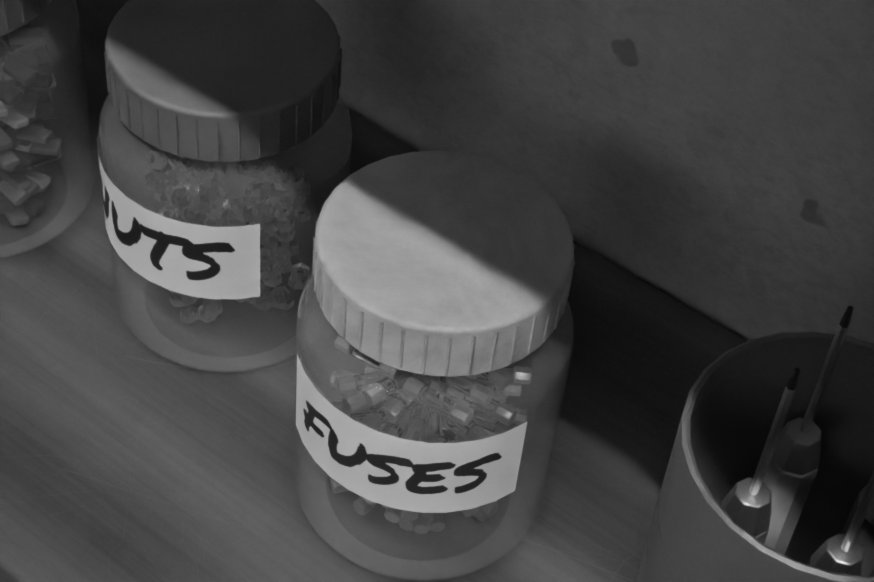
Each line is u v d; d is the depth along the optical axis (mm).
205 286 483
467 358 403
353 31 588
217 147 449
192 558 469
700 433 420
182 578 464
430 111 586
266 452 497
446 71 569
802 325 530
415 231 417
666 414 520
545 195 430
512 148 570
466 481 432
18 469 486
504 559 477
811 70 471
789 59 474
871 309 508
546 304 405
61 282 538
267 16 473
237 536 475
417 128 596
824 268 511
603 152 543
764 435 438
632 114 525
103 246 551
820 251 508
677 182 530
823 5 456
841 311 516
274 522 480
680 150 521
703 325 548
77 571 463
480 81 561
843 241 500
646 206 545
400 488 433
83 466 488
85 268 543
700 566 385
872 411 422
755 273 530
